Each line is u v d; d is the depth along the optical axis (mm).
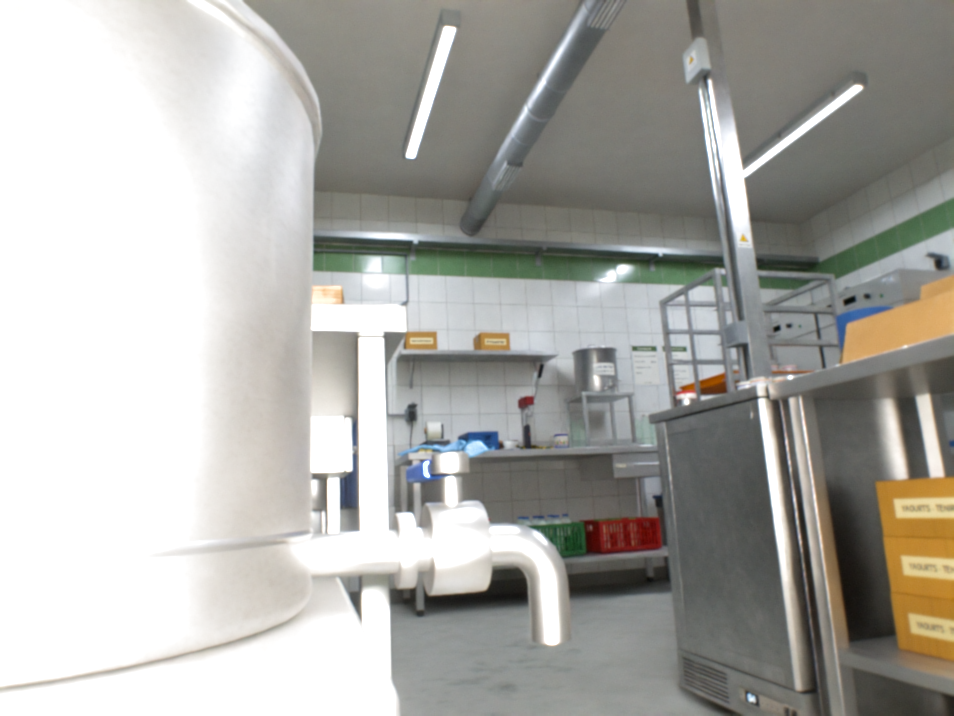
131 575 288
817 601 1496
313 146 516
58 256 292
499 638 2968
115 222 311
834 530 1592
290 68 437
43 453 274
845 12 3108
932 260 4443
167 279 326
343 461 1799
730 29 3204
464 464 482
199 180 350
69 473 278
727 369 2690
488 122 3923
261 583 353
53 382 281
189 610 307
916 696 1550
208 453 330
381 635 891
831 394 1578
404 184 4640
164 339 320
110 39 325
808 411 1558
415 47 3236
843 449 1649
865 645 1454
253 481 357
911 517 1372
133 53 332
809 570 1551
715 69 2570
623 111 3873
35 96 299
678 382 5042
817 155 4489
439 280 4747
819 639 1518
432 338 4408
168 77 344
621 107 3831
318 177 4476
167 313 323
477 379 4655
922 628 1346
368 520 920
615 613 3436
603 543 4110
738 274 2388
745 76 3583
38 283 285
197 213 346
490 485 4512
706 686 1846
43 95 301
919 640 1353
